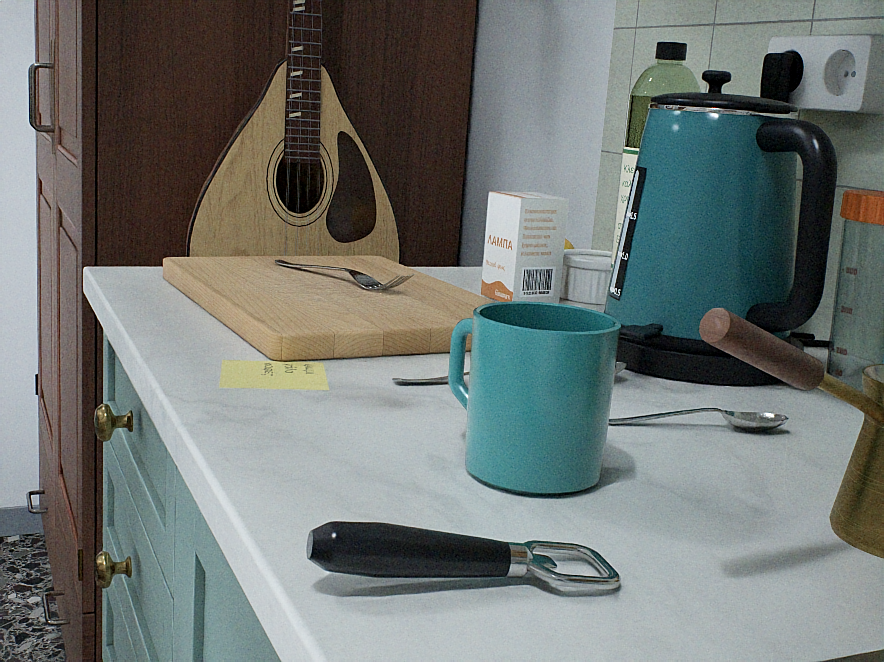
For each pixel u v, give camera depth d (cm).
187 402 70.7
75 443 169.1
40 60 221.3
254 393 73.8
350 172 147.8
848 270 81.4
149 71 149.7
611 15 134.9
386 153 166.1
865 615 47.2
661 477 62.9
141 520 95.3
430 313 93.4
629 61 131.0
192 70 152.0
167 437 69.6
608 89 135.4
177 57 150.8
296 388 75.6
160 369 78.1
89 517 160.7
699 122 84.1
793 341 93.2
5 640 212.2
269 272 107.7
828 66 96.8
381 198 150.3
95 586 164.7
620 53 132.7
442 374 82.3
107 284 107.2
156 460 91.3
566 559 50.8
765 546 54.0
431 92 166.8
